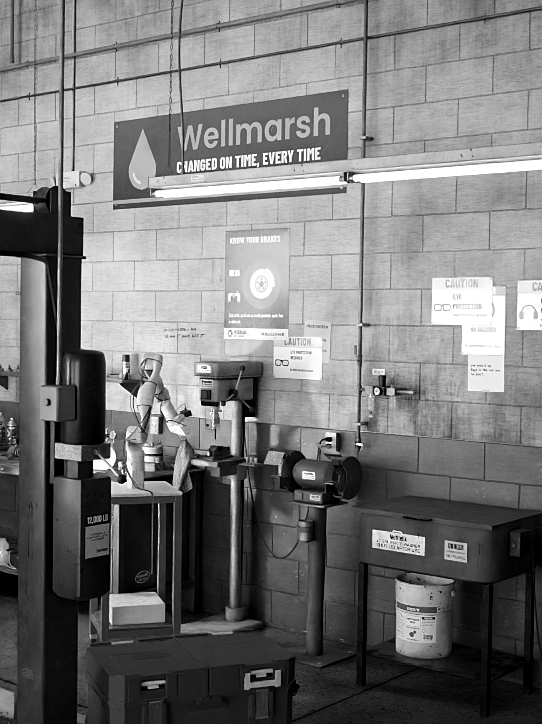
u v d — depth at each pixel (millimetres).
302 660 6196
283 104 6777
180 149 7303
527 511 5723
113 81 7619
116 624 6058
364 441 6459
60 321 4228
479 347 5992
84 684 5769
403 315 6283
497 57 5901
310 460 6296
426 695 5680
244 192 6976
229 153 7046
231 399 6708
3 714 4802
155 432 7427
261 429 6927
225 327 7091
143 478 6189
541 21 5746
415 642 5722
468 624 6063
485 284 5963
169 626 6078
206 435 7208
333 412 6589
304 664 6161
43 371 4342
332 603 6617
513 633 5900
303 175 5306
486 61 5941
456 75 6052
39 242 4303
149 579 6950
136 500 5984
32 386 4384
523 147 4621
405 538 5604
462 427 6065
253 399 6869
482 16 5908
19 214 4226
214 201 7129
